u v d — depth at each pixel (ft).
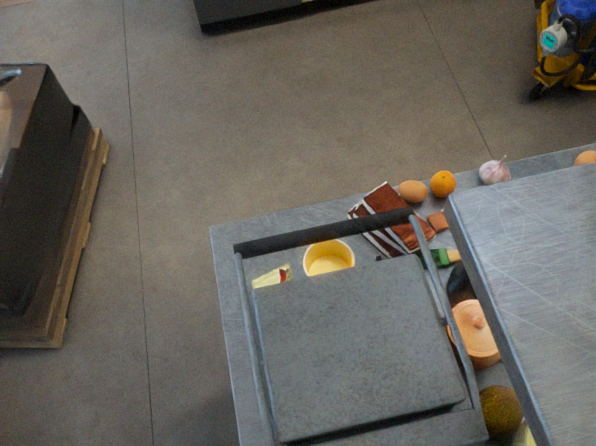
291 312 2.531
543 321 0.909
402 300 2.520
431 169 7.102
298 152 7.396
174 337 6.238
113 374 6.079
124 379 6.042
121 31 8.856
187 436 5.697
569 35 6.466
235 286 3.251
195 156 7.493
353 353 2.416
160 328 6.304
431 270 2.523
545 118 7.368
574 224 0.992
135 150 7.622
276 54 8.339
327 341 2.451
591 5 6.143
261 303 2.564
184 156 7.507
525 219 1.004
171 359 6.114
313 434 2.278
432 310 2.486
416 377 2.345
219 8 8.108
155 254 6.787
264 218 3.467
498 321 0.924
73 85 8.336
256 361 2.373
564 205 1.012
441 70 7.930
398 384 2.336
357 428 2.440
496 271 0.958
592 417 0.831
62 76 8.449
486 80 7.774
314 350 2.436
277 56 8.316
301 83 8.009
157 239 6.891
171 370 6.053
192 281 6.568
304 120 7.662
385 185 3.235
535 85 7.354
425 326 2.452
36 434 5.821
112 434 5.763
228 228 3.451
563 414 0.836
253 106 7.859
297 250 3.338
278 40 8.485
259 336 2.498
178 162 7.464
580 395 0.847
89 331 6.351
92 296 6.568
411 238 3.045
